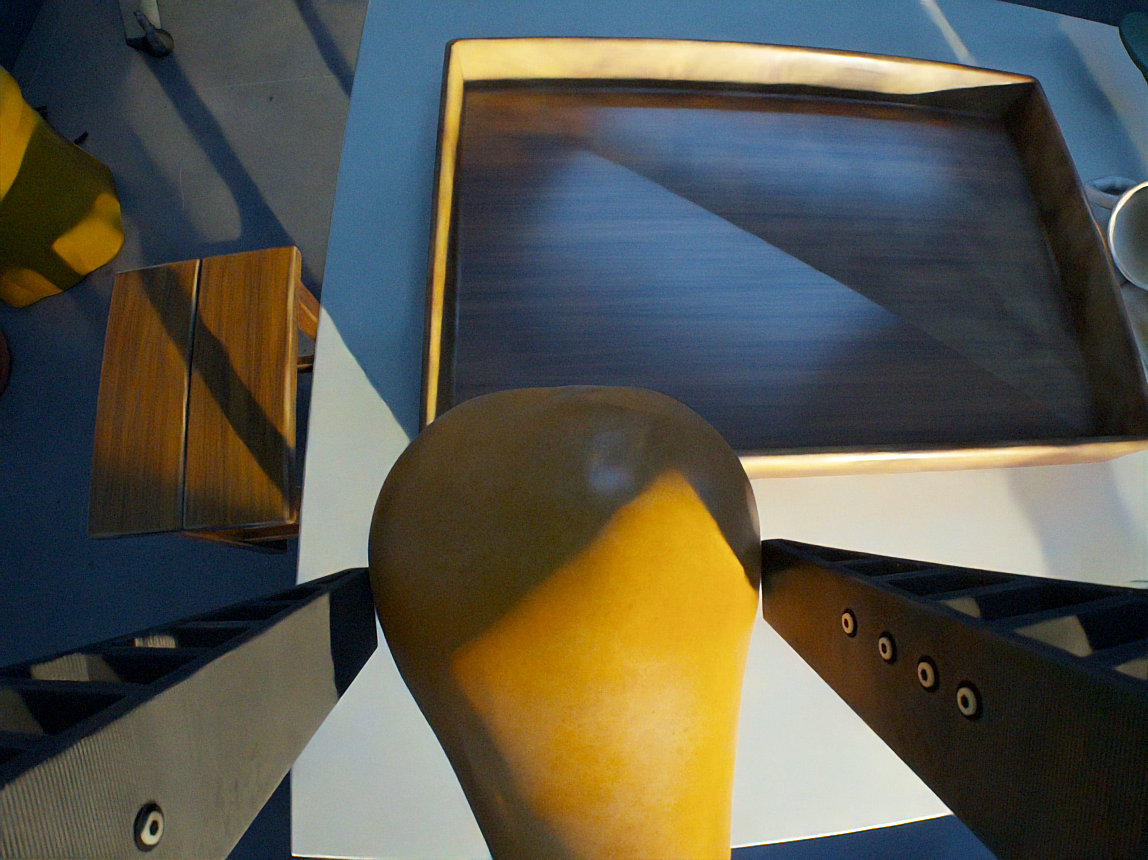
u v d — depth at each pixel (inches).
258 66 52.99
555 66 15.31
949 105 16.36
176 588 39.77
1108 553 13.27
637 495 3.04
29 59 53.72
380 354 14.12
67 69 53.17
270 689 2.45
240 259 27.39
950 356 14.24
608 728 2.91
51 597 39.07
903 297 14.65
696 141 15.75
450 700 3.10
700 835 3.08
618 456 3.12
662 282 14.51
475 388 13.63
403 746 11.78
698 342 14.10
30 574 39.43
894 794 11.71
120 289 26.83
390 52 16.80
